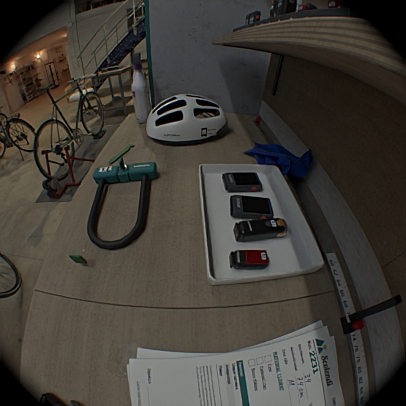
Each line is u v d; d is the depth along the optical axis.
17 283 0.875
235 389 0.163
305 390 0.152
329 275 0.269
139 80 0.503
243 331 0.217
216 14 0.419
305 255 0.294
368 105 0.196
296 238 0.317
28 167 1.917
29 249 1.149
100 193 0.350
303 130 0.406
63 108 3.683
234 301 0.246
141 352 0.190
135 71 0.492
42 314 0.198
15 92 4.759
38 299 0.212
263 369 0.179
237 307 0.240
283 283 0.264
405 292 0.138
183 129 0.473
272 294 0.252
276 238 0.316
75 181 1.710
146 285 0.255
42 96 5.908
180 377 0.172
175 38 0.488
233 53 0.539
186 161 0.461
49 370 0.144
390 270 0.174
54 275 0.245
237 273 0.272
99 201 0.341
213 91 0.664
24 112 4.314
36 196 1.552
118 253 0.285
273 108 0.567
